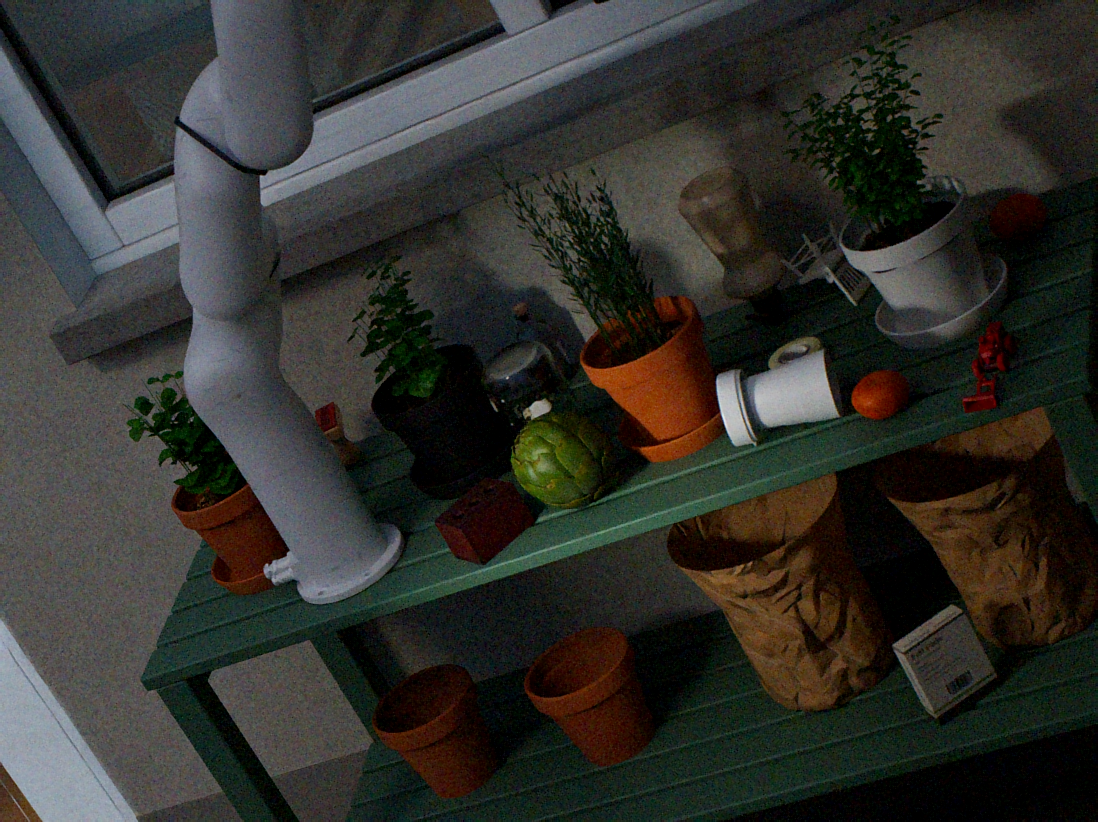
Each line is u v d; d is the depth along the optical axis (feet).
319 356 10.884
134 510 11.564
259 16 8.799
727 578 9.803
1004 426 9.814
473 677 11.589
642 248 10.238
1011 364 8.902
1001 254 9.476
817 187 9.916
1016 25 9.393
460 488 10.107
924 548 10.650
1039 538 9.503
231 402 9.673
